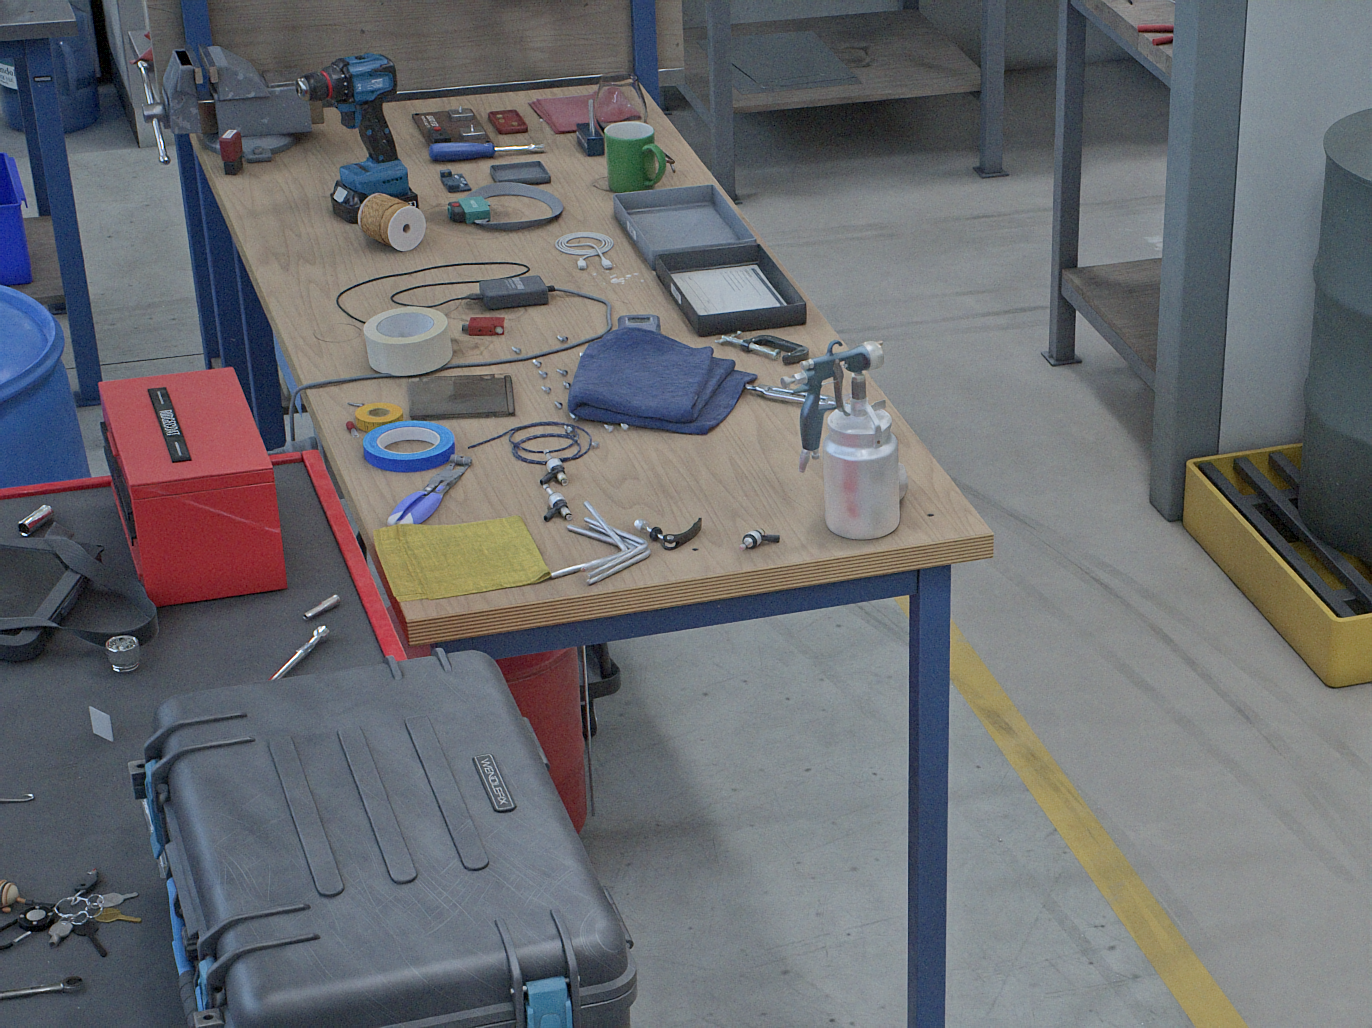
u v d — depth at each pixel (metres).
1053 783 5.155
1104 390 6.493
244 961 2.534
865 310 6.789
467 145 4.993
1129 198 7.432
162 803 2.815
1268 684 5.471
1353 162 5.302
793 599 3.988
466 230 4.759
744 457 4.139
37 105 5.866
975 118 7.850
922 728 4.165
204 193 5.259
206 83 5.106
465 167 4.980
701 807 5.041
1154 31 5.720
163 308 6.612
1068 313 6.545
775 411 4.265
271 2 5.100
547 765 2.920
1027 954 4.730
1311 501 5.660
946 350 6.628
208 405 3.557
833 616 5.607
